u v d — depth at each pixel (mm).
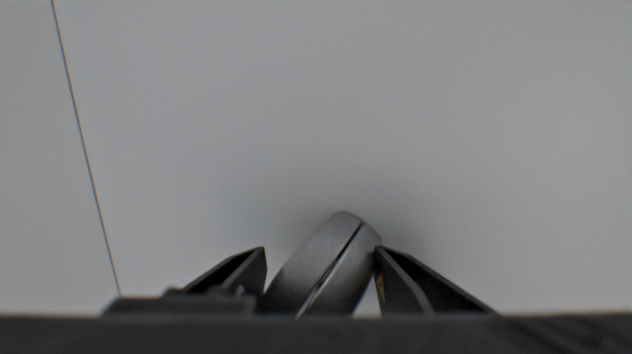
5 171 211
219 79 146
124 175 229
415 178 100
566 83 73
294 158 128
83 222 259
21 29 229
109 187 250
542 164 79
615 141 70
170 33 163
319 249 81
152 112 188
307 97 119
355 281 76
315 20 110
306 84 118
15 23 226
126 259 258
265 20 124
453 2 84
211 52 146
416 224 102
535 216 82
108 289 273
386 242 110
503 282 90
